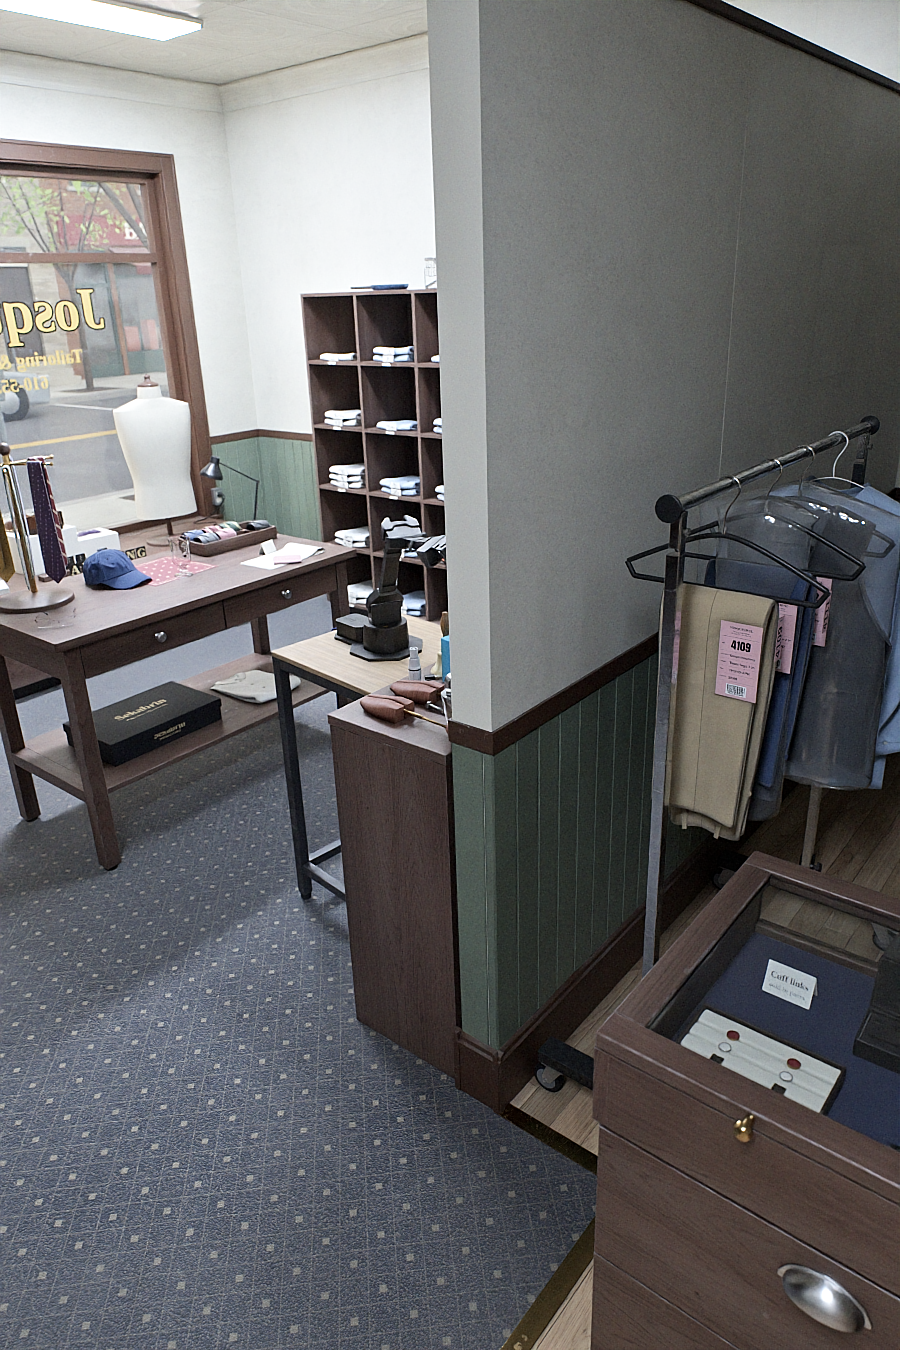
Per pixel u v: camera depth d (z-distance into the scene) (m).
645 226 1.874
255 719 3.566
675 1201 1.157
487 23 1.402
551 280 1.668
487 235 1.507
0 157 4.548
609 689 2.186
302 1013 2.522
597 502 1.963
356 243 5.129
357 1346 1.721
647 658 2.310
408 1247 1.896
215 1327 1.762
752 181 2.200
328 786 3.675
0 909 3.002
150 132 5.123
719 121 2.015
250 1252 1.897
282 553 3.688
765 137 2.203
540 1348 1.707
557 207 1.635
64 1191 2.042
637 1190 1.195
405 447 5.271
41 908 2.999
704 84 1.933
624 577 2.131
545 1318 1.753
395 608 2.624
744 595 1.741
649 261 1.915
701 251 2.079
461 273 1.546
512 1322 1.751
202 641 5.272
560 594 1.927
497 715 1.841
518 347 1.635
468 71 1.424
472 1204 1.980
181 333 5.539
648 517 2.159
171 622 3.153
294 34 4.304
